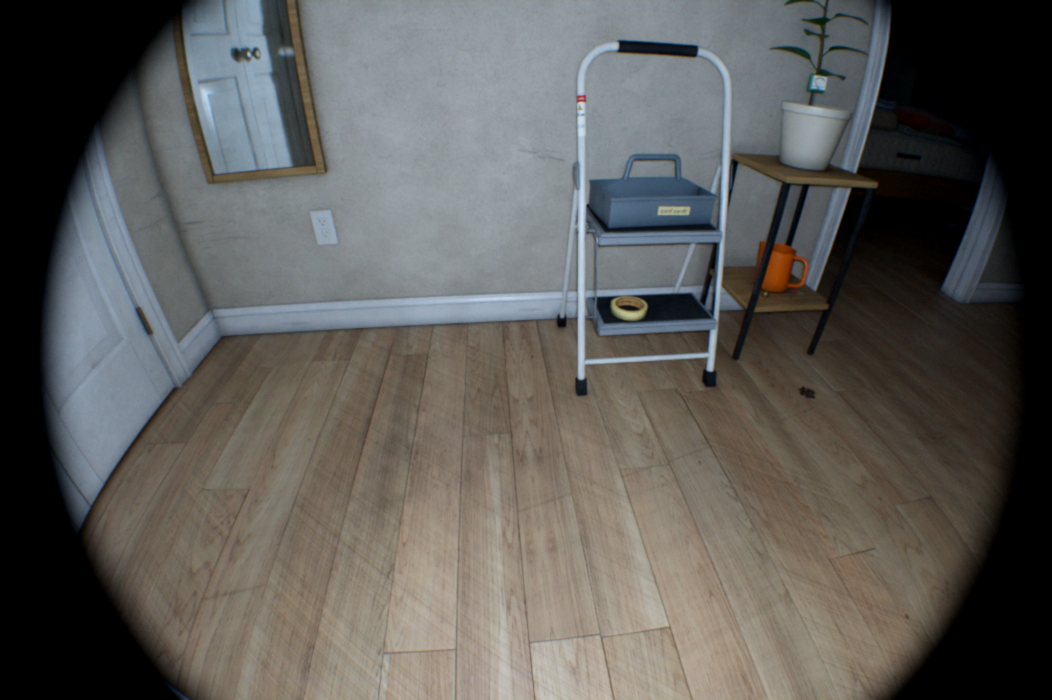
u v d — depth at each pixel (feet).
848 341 5.016
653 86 4.028
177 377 4.143
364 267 4.767
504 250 4.836
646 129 4.257
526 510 3.118
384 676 2.192
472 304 5.137
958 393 4.183
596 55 3.346
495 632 2.419
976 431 3.693
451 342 4.921
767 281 4.560
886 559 2.709
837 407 4.035
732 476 3.372
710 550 2.850
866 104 4.215
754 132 4.360
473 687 2.168
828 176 3.672
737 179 4.641
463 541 2.908
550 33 3.687
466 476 3.366
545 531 2.979
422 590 2.616
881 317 5.527
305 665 2.201
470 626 2.444
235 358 4.620
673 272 5.227
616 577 2.704
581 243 3.765
